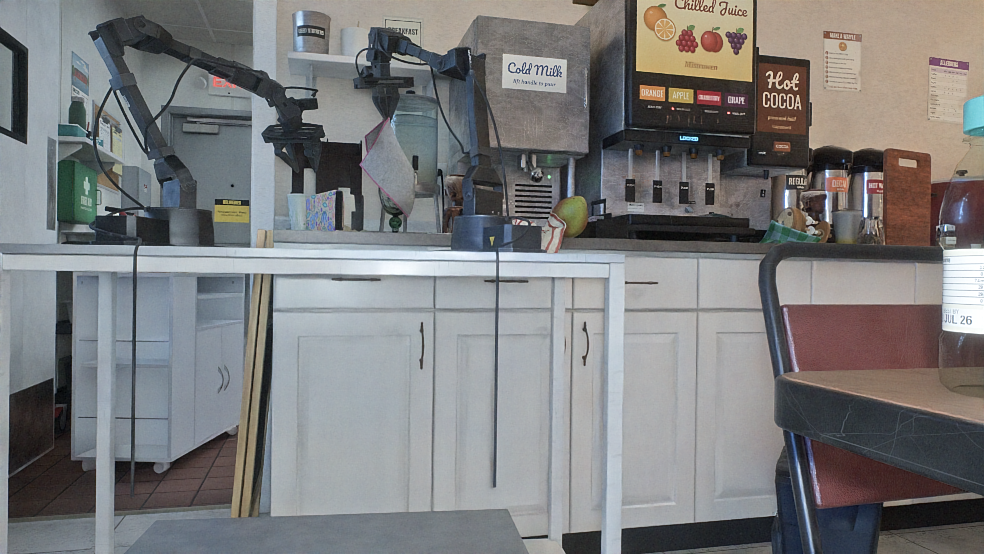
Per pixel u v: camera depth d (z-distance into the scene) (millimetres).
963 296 353
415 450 1742
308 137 1578
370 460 1715
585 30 2063
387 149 1710
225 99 5307
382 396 1722
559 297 1687
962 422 297
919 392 362
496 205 1461
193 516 2237
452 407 1765
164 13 4707
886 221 2210
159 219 1250
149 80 5174
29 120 2728
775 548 1694
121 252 1137
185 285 2780
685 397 1928
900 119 2916
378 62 1698
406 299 1735
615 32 2044
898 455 328
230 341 3253
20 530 2097
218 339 3114
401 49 1606
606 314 1265
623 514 1884
